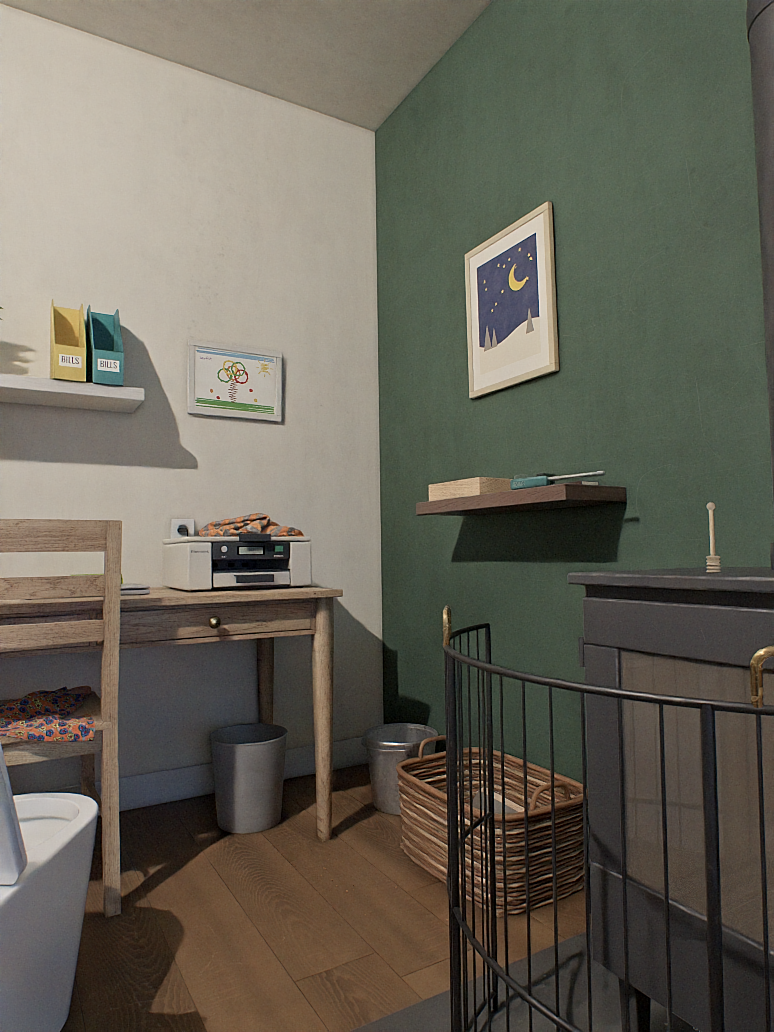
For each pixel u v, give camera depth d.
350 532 2.725
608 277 1.762
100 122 2.310
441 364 2.427
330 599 2.010
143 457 2.328
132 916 1.568
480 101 2.245
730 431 1.462
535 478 1.705
